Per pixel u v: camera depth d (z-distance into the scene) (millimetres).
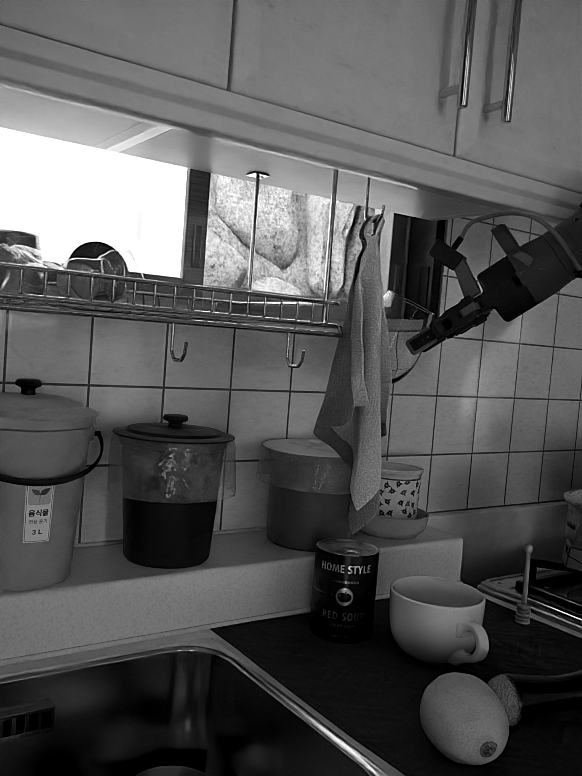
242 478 1127
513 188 921
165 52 650
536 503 1536
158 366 1032
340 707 758
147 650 856
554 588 1176
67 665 803
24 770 778
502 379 1439
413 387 1309
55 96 623
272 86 714
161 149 932
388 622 1003
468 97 807
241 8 691
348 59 758
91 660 819
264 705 786
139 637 884
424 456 1340
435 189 867
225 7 680
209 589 937
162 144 907
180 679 872
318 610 934
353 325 857
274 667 839
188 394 1062
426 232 1330
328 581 923
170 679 868
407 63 802
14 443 784
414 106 814
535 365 1491
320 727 714
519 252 941
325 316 893
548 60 930
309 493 1042
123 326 998
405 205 1172
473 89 864
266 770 775
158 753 865
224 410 1098
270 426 1147
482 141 878
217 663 864
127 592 874
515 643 964
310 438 1192
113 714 831
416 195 1090
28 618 811
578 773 670
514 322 1443
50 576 830
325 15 738
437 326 943
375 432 856
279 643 906
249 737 805
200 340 1065
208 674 870
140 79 640
